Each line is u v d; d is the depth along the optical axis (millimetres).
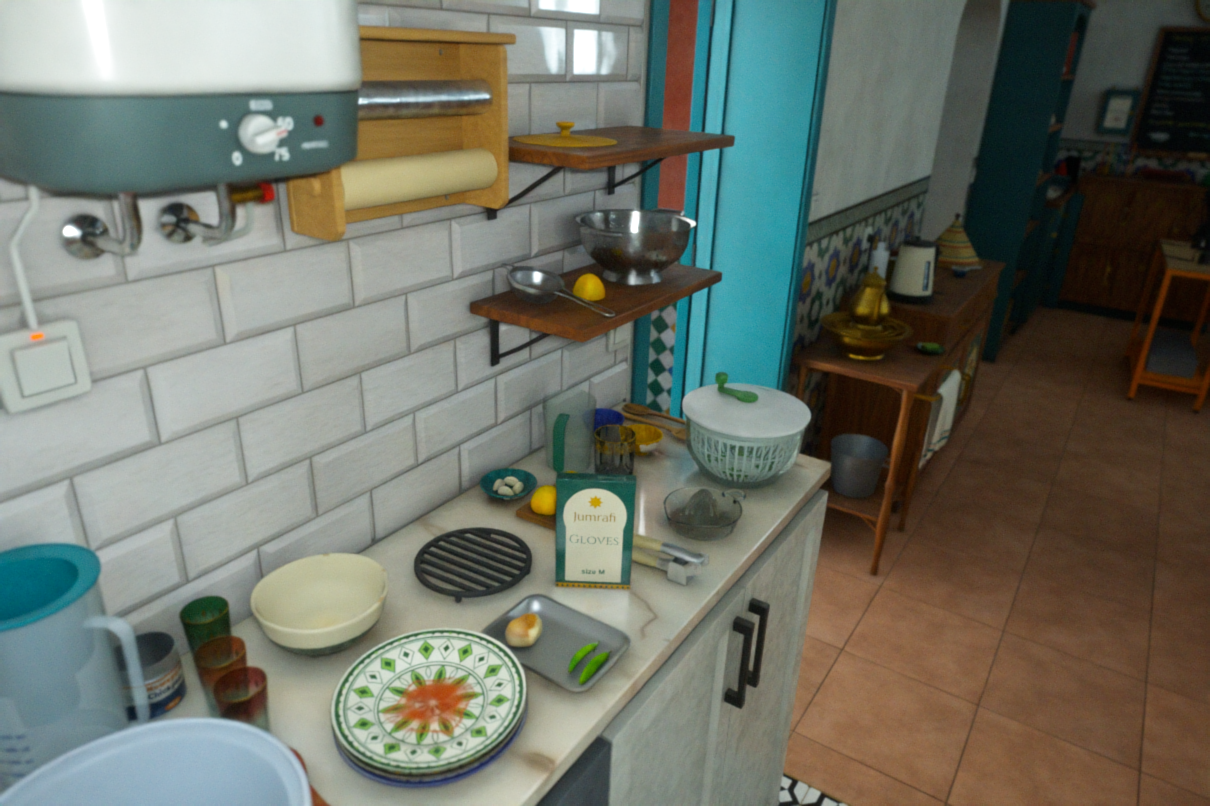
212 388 1012
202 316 977
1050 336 5605
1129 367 5084
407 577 1240
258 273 1026
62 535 903
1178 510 3449
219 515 1066
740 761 1649
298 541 1188
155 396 958
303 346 1115
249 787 782
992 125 4662
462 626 1141
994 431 4117
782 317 2696
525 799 887
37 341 823
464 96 1120
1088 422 4270
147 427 954
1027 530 3254
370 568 1156
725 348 2851
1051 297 6217
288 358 1095
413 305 1268
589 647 1088
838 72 2544
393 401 1279
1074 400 4544
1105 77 5934
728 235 2711
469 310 1376
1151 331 4411
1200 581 2974
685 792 1391
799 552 1633
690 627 1186
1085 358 5209
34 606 849
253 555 1131
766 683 1670
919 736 2239
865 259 3304
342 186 986
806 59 2399
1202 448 4029
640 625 1158
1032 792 2081
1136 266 5856
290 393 1115
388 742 905
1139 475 3733
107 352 895
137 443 949
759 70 2484
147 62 626
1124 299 5960
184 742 789
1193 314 5754
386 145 1115
